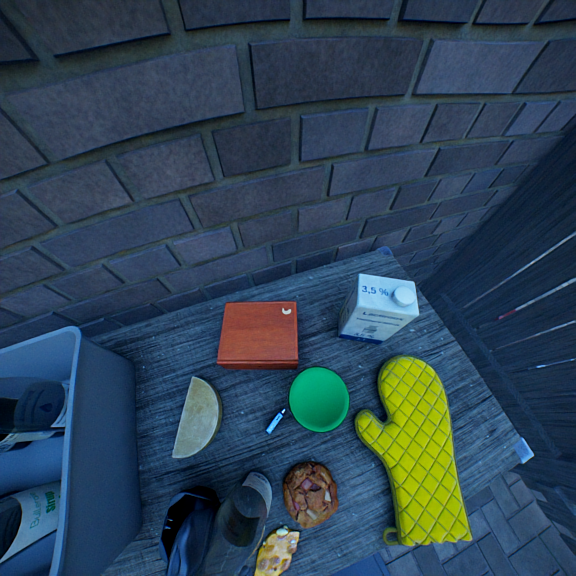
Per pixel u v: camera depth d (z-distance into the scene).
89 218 0.271
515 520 0.789
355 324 0.356
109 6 0.131
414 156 0.365
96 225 0.279
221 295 0.546
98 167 0.222
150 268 0.384
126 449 0.306
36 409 0.271
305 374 0.271
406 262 0.773
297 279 0.511
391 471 0.299
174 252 0.381
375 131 0.302
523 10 0.212
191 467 0.323
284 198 0.358
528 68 0.276
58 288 0.338
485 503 0.834
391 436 0.317
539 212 0.581
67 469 0.195
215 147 0.259
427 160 0.382
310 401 0.255
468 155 0.402
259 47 0.184
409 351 0.413
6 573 0.244
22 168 0.190
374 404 0.366
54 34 0.132
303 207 0.396
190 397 0.353
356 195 0.413
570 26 0.246
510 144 0.412
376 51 0.213
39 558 0.250
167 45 0.164
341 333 0.407
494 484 0.868
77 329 0.284
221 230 0.371
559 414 0.647
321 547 0.266
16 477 0.299
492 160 0.436
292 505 0.281
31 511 0.183
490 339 0.867
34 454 0.319
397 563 0.748
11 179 0.195
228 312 0.403
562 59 0.276
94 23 0.134
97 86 0.164
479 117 0.330
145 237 0.328
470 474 0.301
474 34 0.222
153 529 0.276
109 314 0.459
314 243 0.496
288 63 0.203
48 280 0.323
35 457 0.316
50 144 0.183
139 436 0.346
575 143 0.423
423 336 0.428
